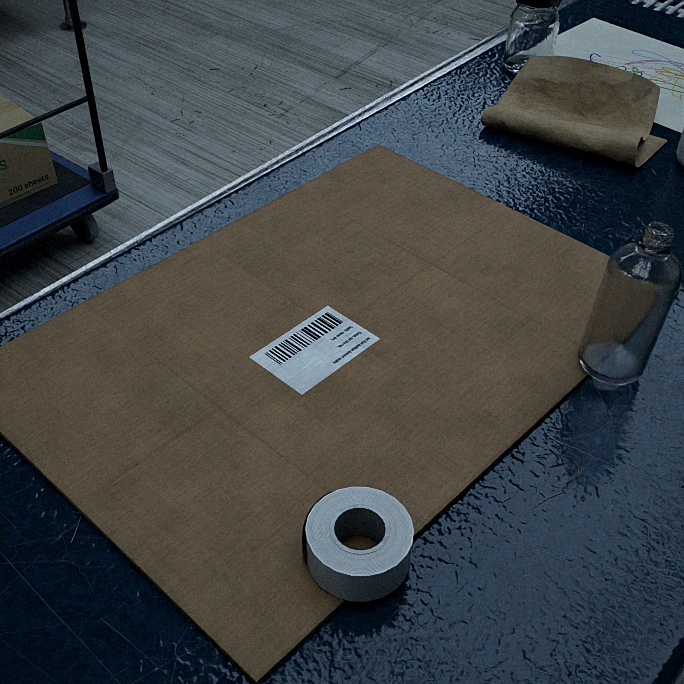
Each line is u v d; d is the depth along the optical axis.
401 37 3.237
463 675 0.437
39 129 2.081
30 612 0.457
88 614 0.457
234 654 0.438
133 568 0.477
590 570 0.482
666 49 0.973
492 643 0.449
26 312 0.630
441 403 0.567
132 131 2.698
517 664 0.441
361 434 0.546
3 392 0.566
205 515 0.499
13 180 2.094
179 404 0.561
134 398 0.564
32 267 2.197
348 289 0.650
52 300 0.640
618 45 0.978
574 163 0.794
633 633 0.455
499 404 0.567
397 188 0.751
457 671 0.438
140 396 0.566
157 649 0.443
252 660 0.436
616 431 0.557
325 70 3.029
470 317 0.629
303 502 0.507
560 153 0.807
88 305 0.631
